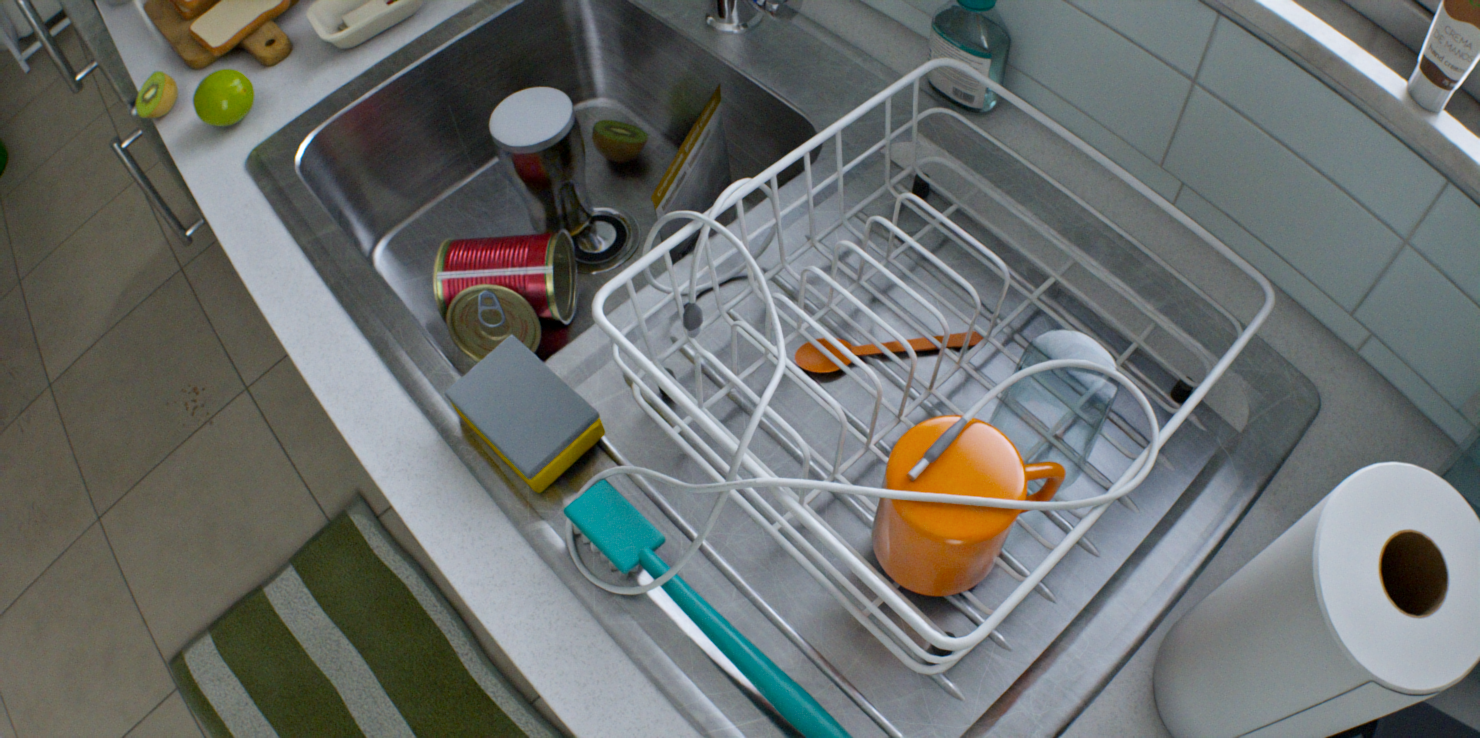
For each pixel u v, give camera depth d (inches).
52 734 54.04
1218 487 24.33
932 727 21.91
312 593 59.81
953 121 30.99
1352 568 14.17
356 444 25.94
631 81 39.16
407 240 38.07
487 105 37.86
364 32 34.24
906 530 19.97
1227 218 27.58
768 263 28.65
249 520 62.91
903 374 26.66
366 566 60.72
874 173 30.29
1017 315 26.54
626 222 37.89
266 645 57.97
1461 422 23.91
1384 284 23.76
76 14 40.26
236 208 30.82
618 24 36.86
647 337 24.76
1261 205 26.06
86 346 71.44
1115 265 28.00
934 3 31.56
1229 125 25.09
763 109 33.05
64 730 54.29
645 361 21.30
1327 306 26.24
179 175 53.76
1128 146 29.10
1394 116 19.36
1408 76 19.49
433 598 59.58
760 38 33.40
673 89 36.93
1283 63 22.03
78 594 59.82
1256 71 22.98
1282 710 16.18
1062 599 23.32
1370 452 24.67
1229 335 26.67
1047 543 23.00
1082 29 27.18
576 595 23.61
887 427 24.88
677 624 23.16
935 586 21.88
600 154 39.87
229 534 62.37
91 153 84.56
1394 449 24.67
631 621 23.20
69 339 71.98
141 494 64.06
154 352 70.66
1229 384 25.97
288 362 69.48
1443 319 22.51
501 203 38.78
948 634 22.18
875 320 22.89
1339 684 14.08
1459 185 19.71
